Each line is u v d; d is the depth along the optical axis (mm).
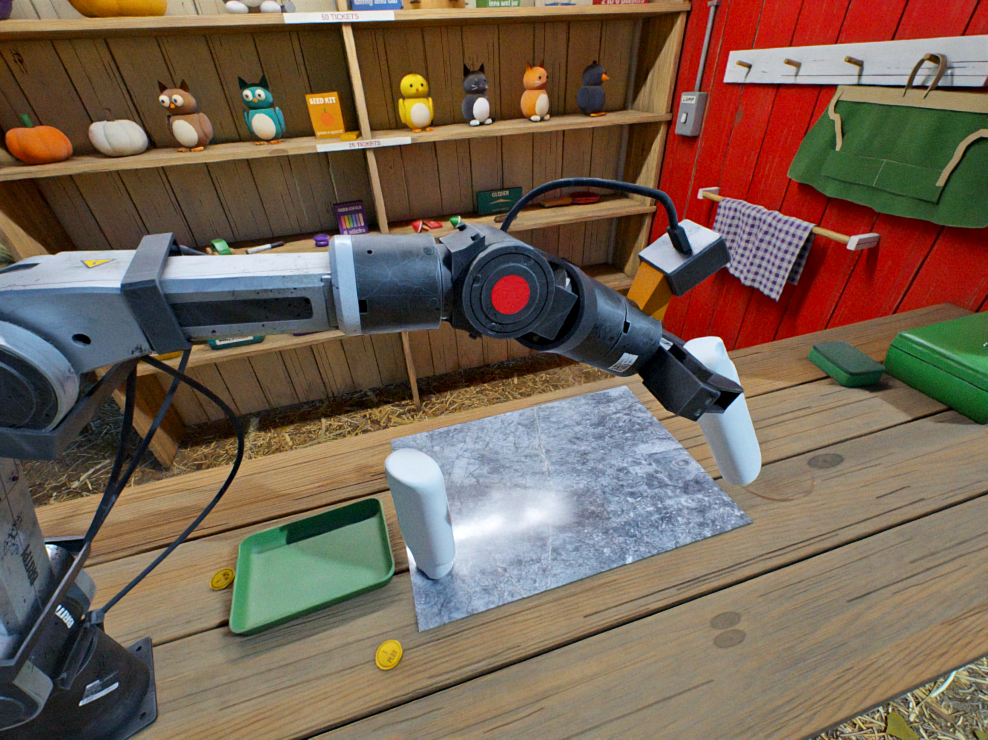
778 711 377
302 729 382
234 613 446
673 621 441
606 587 473
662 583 474
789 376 764
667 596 462
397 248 236
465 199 1853
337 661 426
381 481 611
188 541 551
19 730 335
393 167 1706
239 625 446
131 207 1537
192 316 217
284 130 1429
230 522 566
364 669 419
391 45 1495
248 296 219
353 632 447
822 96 1116
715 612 447
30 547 297
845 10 1029
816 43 1105
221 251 1491
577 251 2148
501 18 1360
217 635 451
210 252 1534
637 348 302
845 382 729
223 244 1502
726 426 372
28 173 1202
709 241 279
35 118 1344
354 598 476
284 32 1399
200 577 505
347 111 1563
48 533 565
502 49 1594
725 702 384
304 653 433
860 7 999
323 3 1387
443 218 1819
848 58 984
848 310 1162
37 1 1216
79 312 197
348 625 453
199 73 1394
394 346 2148
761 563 487
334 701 398
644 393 744
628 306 298
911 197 937
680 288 290
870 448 619
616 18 1571
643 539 516
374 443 674
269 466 644
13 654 292
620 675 405
